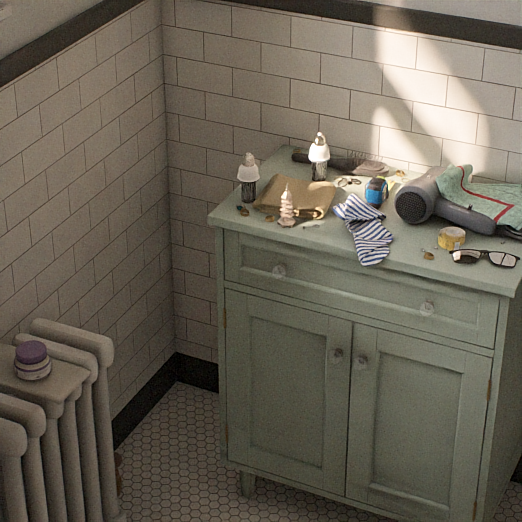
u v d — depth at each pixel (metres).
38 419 2.386
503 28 2.596
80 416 2.614
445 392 2.645
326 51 2.818
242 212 2.687
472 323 2.532
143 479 3.173
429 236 2.598
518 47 2.601
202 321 3.378
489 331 2.513
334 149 2.932
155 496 3.118
